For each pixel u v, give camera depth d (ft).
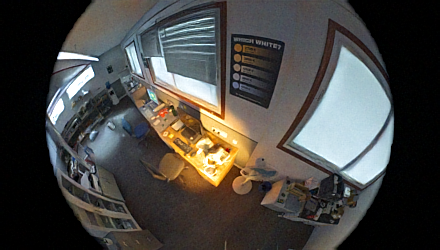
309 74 1.681
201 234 3.659
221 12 1.810
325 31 0.822
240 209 4.871
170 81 5.962
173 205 4.897
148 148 7.709
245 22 1.786
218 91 3.903
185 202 5.143
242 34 2.048
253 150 4.700
